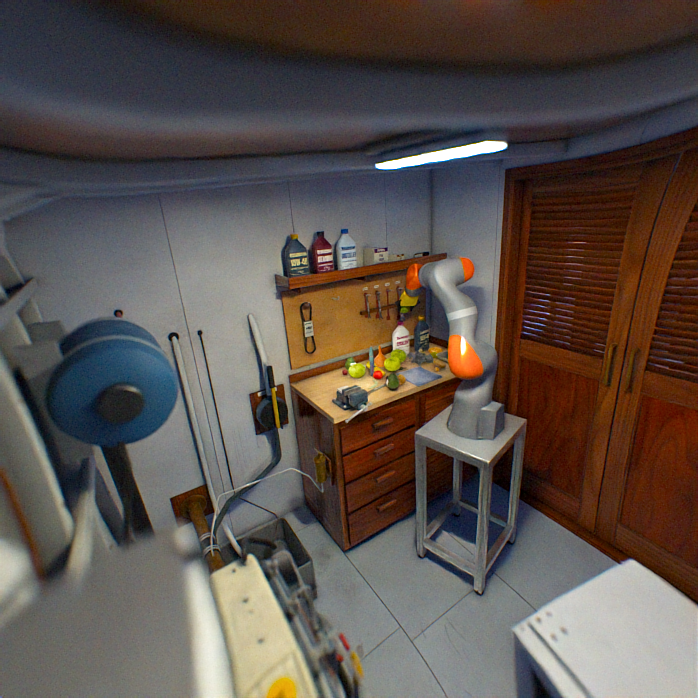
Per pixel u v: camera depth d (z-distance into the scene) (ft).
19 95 0.996
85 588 1.174
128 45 1.030
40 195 3.724
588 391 6.843
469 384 6.081
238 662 3.134
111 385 3.548
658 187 5.411
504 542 6.871
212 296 6.446
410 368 7.945
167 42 1.063
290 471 8.228
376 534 7.744
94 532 4.708
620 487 6.774
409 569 6.953
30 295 4.515
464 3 1.089
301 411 7.465
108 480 6.296
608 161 5.521
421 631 5.963
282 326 7.269
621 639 3.261
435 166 6.070
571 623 3.303
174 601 1.091
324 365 7.950
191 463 6.986
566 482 7.660
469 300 5.810
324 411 6.513
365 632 5.995
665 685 3.112
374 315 8.329
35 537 3.395
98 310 5.624
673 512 6.323
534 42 1.480
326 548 7.501
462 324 5.753
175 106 1.093
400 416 7.101
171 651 0.987
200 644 0.988
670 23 1.896
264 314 7.017
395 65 1.427
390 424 7.011
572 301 6.690
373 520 7.418
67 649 1.053
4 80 0.959
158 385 3.773
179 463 6.865
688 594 6.605
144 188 4.079
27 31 0.965
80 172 2.908
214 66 1.122
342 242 7.088
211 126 1.234
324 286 7.484
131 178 3.063
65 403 3.421
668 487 6.251
